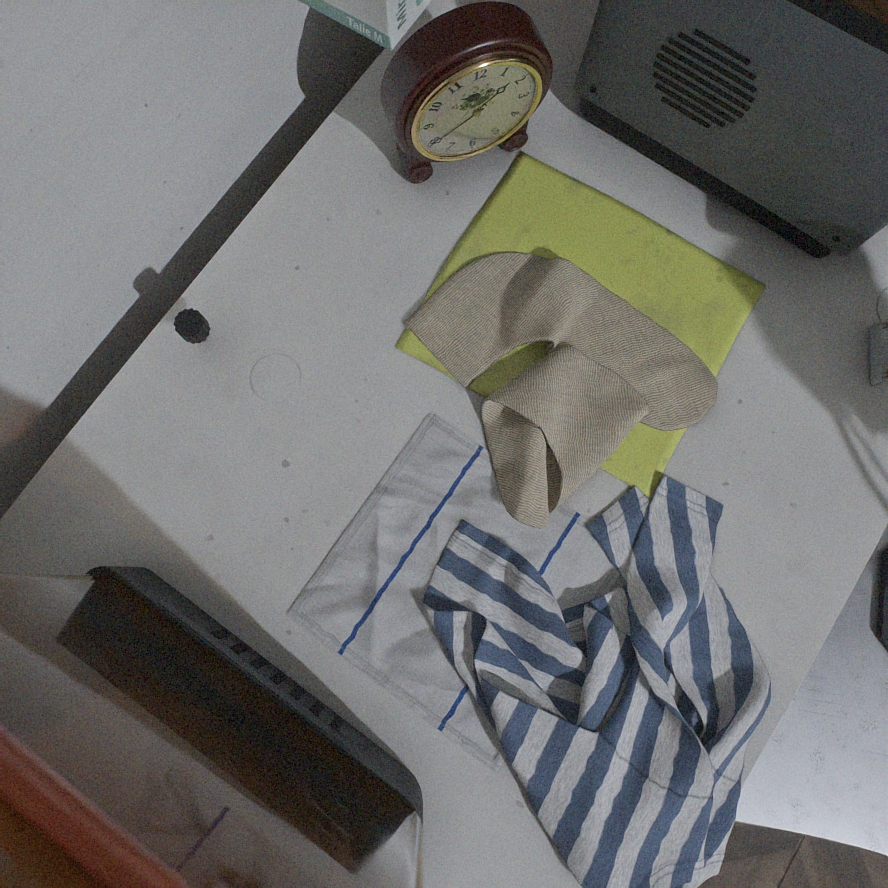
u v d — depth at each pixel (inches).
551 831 19.67
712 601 21.35
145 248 23.51
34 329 21.06
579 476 21.71
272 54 23.19
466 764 20.51
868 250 23.97
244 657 19.45
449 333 23.16
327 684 21.00
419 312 23.29
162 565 21.76
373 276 23.81
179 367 23.13
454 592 21.43
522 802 20.28
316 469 22.39
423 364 23.14
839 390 22.90
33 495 22.24
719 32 18.10
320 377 23.05
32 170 17.43
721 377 23.00
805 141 19.33
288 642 21.26
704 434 22.60
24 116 16.25
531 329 22.41
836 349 23.20
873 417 22.70
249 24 21.27
